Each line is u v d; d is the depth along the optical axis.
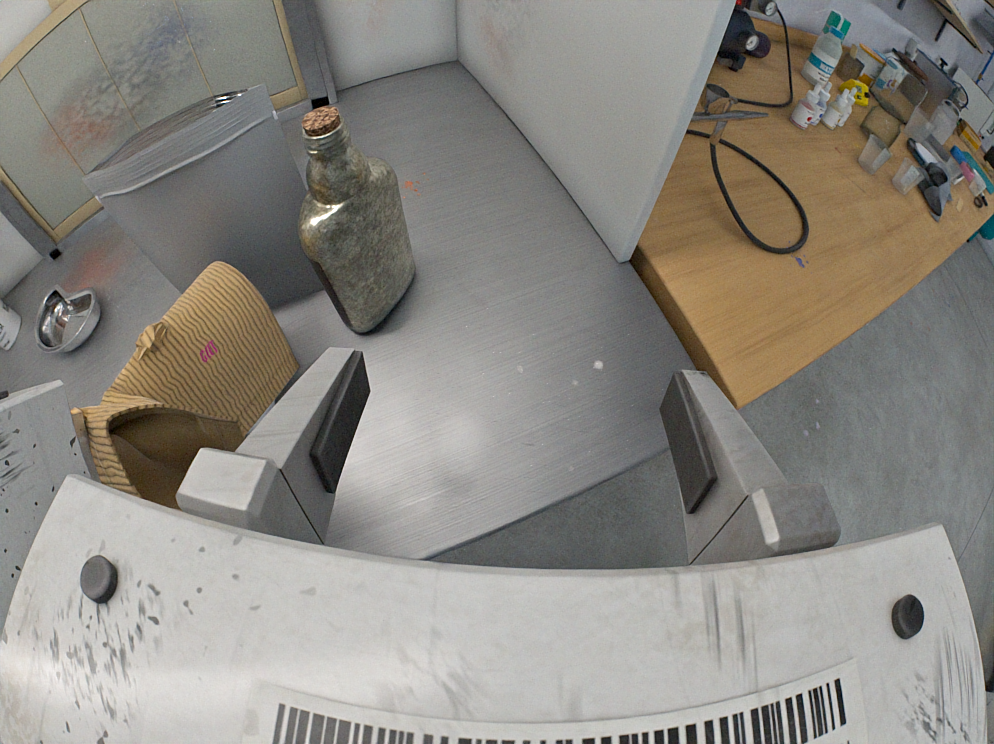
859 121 0.624
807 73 0.648
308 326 0.367
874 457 1.246
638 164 0.304
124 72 0.280
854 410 1.319
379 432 0.334
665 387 0.356
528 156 0.458
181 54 0.316
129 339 0.357
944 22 0.548
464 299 0.381
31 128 0.224
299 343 0.361
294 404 0.076
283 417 0.073
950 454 1.246
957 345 1.493
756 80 0.609
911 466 1.229
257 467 0.057
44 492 0.055
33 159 0.262
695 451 0.080
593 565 1.121
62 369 0.339
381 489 0.317
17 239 0.337
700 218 0.435
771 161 0.496
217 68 0.367
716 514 0.071
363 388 0.098
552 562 1.123
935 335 1.500
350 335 0.365
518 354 0.363
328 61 0.462
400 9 0.431
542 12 0.305
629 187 0.330
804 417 1.303
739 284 0.403
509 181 0.440
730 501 0.066
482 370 0.357
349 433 0.089
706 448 0.077
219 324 0.237
